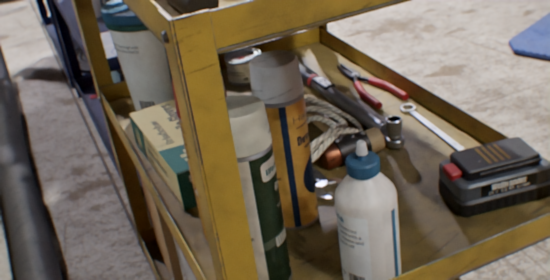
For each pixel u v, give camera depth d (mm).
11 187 1923
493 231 884
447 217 922
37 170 2192
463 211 910
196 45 569
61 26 2228
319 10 606
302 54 1484
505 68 2425
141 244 1517
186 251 886
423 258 855
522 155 913
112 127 1418
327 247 897
